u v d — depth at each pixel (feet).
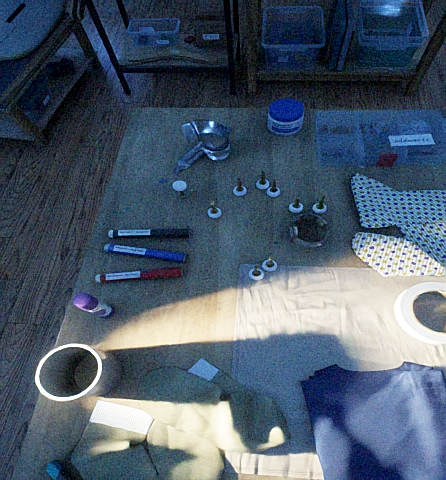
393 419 1.652
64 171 6.113
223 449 1.642
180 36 6.767
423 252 2.019
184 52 6.399
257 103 6.672
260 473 1.602
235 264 2.108
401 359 1.803
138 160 2.541
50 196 5.868
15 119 5.759
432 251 2.070
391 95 6.588
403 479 1.538
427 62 5.868
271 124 2.522
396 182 2.332
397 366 1.788
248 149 2.537
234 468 1.616
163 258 2.104
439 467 1.536
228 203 2.321
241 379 1.797
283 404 1.732
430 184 2.310
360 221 2.176
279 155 2.495
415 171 2.367
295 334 1.891
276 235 2.188
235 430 1.591
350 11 5.445
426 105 6.417
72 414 1.762
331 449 1.579
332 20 6.456
